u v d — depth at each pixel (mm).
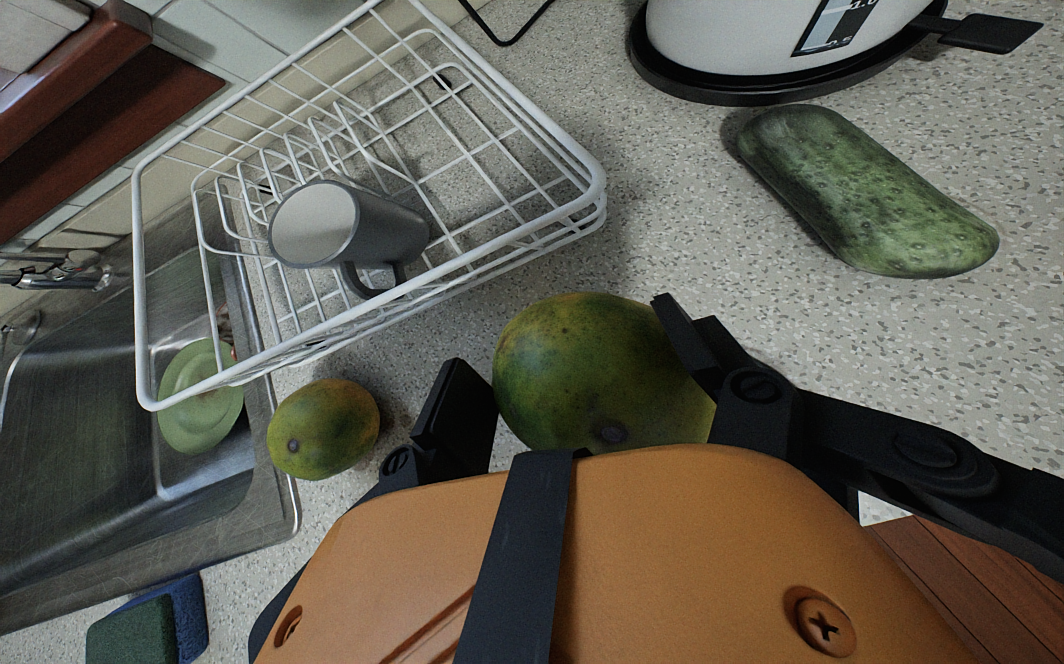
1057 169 191
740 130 234
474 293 294
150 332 644
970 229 160
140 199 328
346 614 58
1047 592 624
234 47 361
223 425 530
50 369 566
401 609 54
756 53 220
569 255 275
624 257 259
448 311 297
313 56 394
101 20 275
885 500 62
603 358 111
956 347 183
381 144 400
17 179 392
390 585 59
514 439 245
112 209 484
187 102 385
